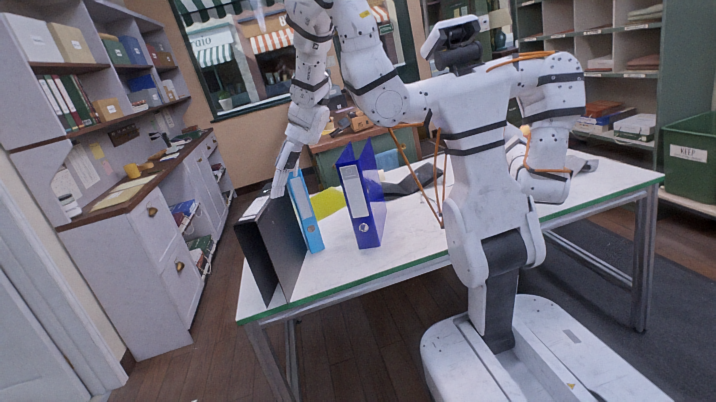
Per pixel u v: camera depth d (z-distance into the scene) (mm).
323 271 1213
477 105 891
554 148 914
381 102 820
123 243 1904
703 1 1769
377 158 2011
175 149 3179
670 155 1898
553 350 1112
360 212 1225
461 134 897
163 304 2058
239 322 1086
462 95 879
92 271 1918
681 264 1816
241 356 1973
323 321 2072
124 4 3797
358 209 1222
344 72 856
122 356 2057
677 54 1834
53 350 1805
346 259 1247
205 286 2761
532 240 987
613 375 997
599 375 1007
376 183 1385
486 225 964
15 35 1591
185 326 2132
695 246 1907
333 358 1803
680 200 1894
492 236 995
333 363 1774
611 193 1228
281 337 2034
